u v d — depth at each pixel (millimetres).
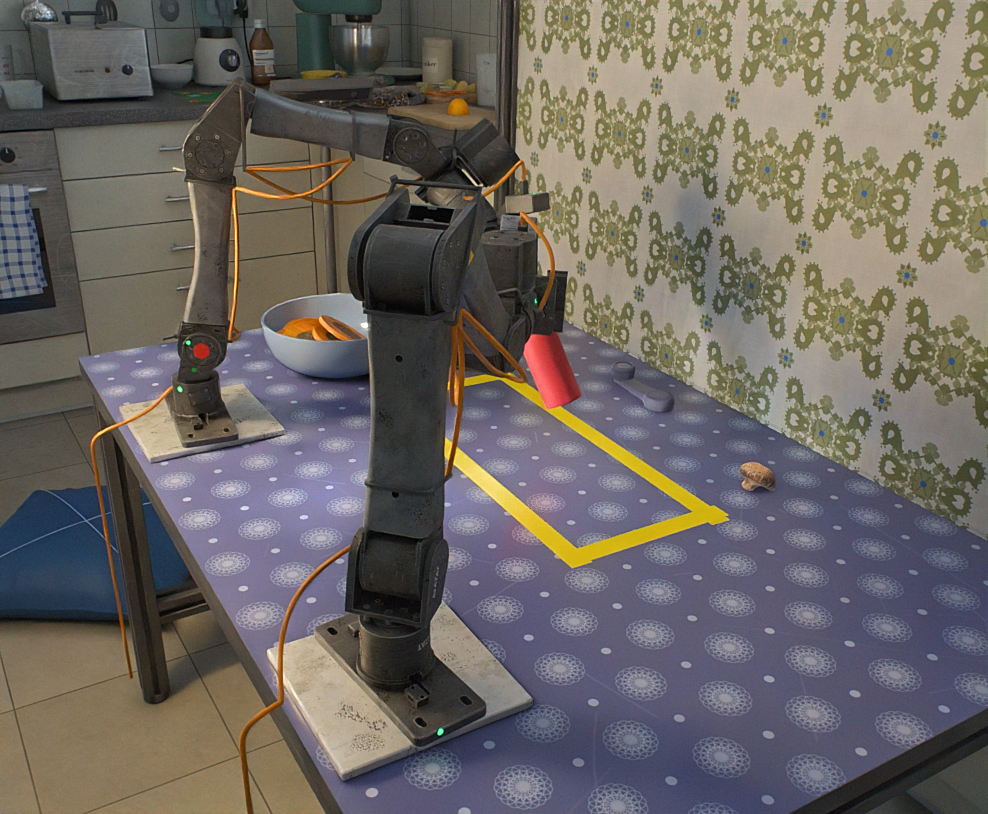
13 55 3138
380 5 3272
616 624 1019
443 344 821
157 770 1763
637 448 1386
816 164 1287
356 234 793
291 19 3540
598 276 1746
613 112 1619
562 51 1704
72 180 2827
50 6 3086
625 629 1011
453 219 834
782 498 1265
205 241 1291
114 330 3045
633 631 1009
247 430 1389
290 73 3609
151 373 1595
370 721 868
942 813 1695
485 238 1073
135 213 2948
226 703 1923
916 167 1162
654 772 834
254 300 3244
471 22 3401
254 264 3198
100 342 3036
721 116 1414
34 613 2111
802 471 1334
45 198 2786
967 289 1138
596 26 1612
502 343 1019
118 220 2930
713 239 1479
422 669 902
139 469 1327
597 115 1657
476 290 902
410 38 3788
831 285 1306
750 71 1351
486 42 3347
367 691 895
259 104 1236
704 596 1067
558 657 969
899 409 1253
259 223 3156
